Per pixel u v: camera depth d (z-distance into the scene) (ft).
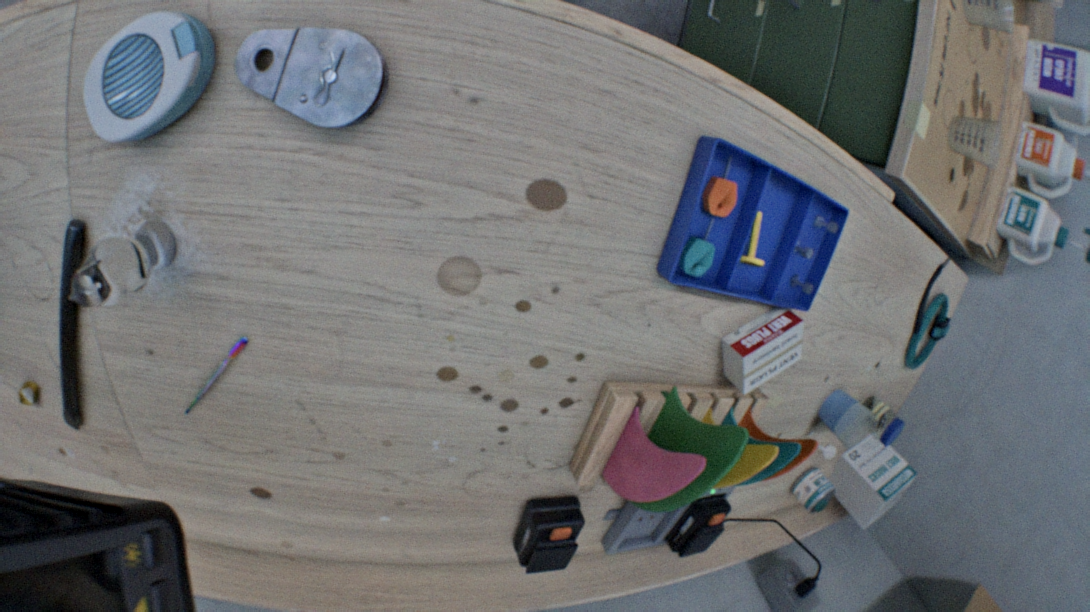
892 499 2.052
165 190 0.778
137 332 0.928
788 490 2.418
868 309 1.628
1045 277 1.216
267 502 1.382
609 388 1.363
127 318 0.897
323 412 1.222
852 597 1.878
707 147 0.988
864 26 1.329
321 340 1.099
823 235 1.294
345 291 1.046
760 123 1.039
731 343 1.388
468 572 1.811
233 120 0.756
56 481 1.090
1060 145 0.809
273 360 1.093
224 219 0.866
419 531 1.637
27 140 0.527
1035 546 0.943
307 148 0.843
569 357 1.317
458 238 1.046
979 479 1.600
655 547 2.163
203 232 0.864
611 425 1.365
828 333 1.616
